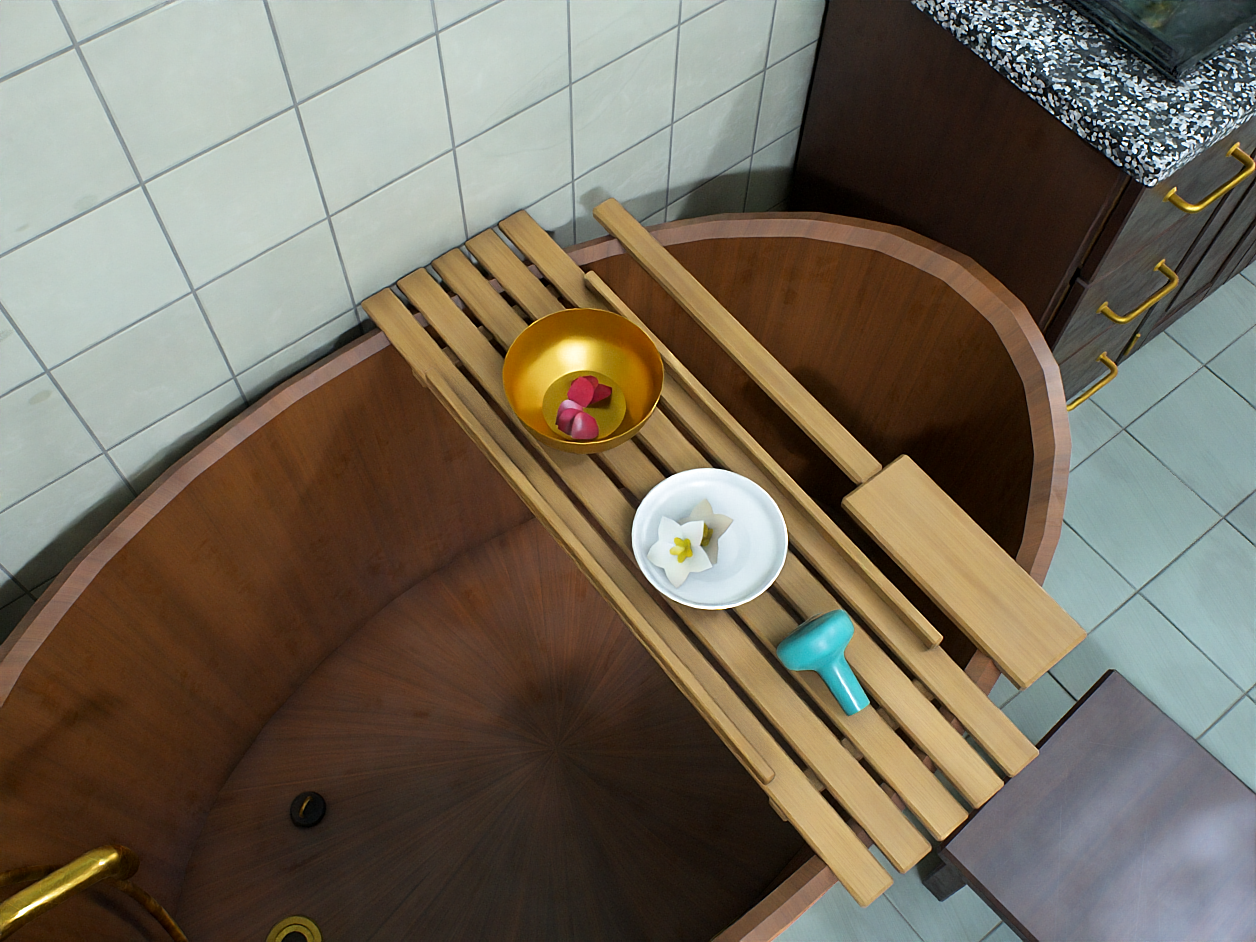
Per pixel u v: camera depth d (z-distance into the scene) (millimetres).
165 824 1479
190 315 1197
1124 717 1535
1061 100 1255
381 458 1470
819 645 1088
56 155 970
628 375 1278
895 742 1116
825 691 1138
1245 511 1926
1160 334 2086
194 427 1325
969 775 1102
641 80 1388
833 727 1652
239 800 1593
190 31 966
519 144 1331
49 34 893
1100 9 1286
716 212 1721
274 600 1500
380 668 1682
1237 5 1305
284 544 1444
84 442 1231
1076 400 1725
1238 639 1823
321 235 1234
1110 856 1454
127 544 1214
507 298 1380
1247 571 1876
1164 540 1900
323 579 1558
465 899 1539
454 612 1723
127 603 1260
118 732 1333
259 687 1579
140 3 921
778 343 1569
